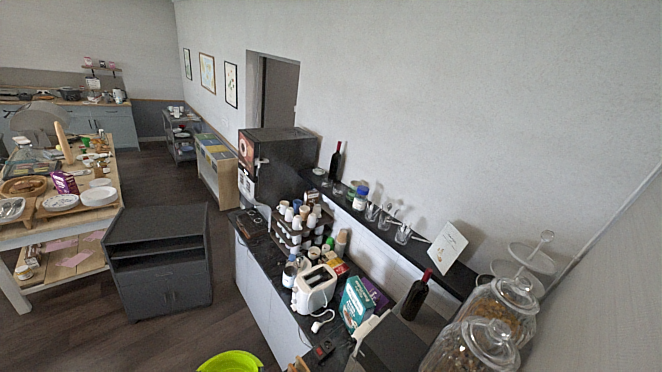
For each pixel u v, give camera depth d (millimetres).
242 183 1738
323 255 1717
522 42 855
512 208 970
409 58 1183
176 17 4410
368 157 1503
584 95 766
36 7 3465
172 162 4442
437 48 1075
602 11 708
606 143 749
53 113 2582
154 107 4885
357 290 1223
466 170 1077
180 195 3585
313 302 1316
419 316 1137
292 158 1710
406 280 1443
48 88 3808
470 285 1045
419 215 1302
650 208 587
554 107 823
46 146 2627
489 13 911
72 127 3866
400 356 834
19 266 1965
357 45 1408
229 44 2812
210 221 3190
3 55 3468
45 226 1714
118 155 4329
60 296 2036
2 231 1616
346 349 1231
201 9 3317
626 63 693
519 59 870
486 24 924
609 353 377
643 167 704
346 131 1608
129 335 1869
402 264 1444
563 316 655
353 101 1512
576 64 767
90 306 2006
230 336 1986
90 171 2389
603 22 711
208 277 1979
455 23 1003
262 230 1845
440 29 1051
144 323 1962
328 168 1828
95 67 4019
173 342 1878
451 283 1036
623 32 687
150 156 4502
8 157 2622
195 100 4471
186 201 3482
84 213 1890
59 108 2793
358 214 1394
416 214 1315
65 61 3864
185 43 4269
